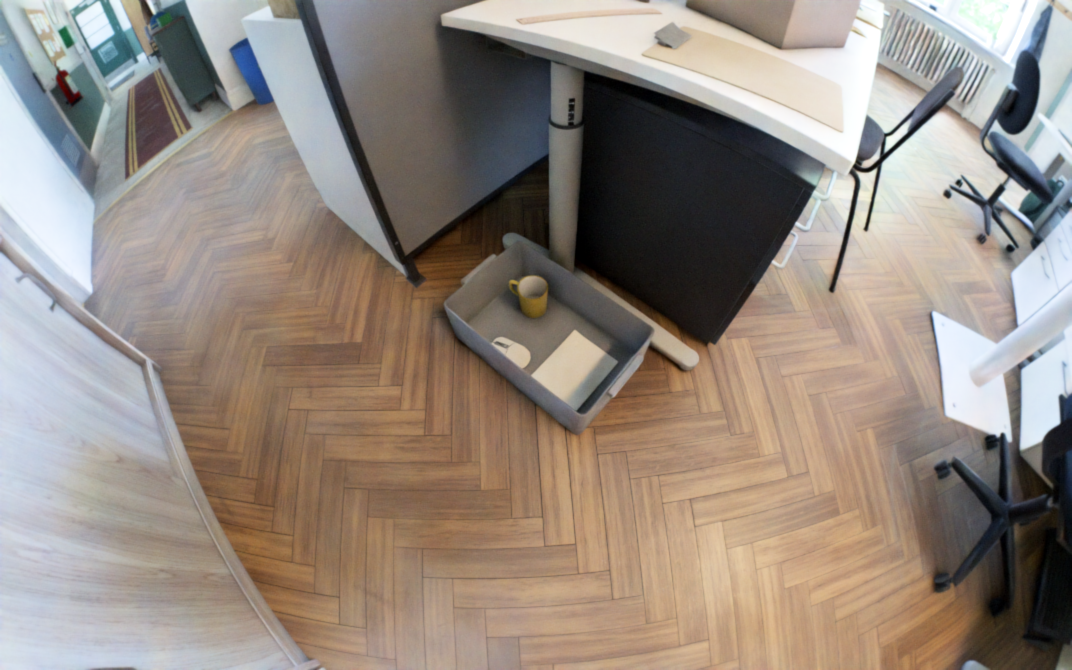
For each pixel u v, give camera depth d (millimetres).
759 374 1004
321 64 590
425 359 1060
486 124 1029
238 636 490
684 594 713
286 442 922
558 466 897
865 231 1313
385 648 650
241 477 858
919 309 1097
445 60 796
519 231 1312
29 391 381
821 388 966
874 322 1077
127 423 698
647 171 797
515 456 913
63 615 180
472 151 1053
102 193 1819
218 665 379
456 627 688
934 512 709
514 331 1097
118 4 3967
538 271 1117
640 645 654
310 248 1311
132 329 1135
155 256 1360
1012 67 1555
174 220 1494
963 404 862
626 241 998
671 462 890
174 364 1049
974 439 800
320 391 1008
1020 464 703
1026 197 1403
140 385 881
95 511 387
